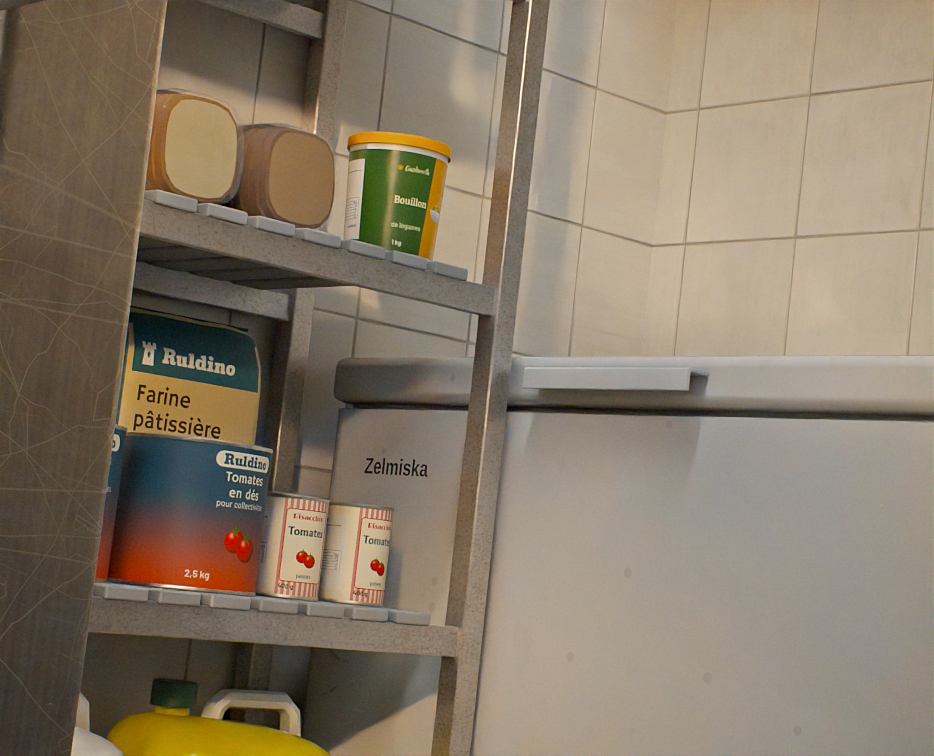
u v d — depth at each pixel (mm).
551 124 2943
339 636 2155
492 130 2862
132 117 467
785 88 2952
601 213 3015
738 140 3001
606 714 2180
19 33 448
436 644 2250
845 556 1990
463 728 2267
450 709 2263
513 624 2299
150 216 1991
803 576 2022
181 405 2293
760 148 2969
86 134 459
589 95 2997
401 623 2211
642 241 3077
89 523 460
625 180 3051
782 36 2971
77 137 458
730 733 2059
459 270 2268
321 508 2218
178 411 2290
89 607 460
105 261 462
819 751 1980
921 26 2798
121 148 465
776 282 2911
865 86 2850
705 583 2109
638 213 3071
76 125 457
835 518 2005
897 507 1955
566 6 2963
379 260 2192
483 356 2308
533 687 2263
